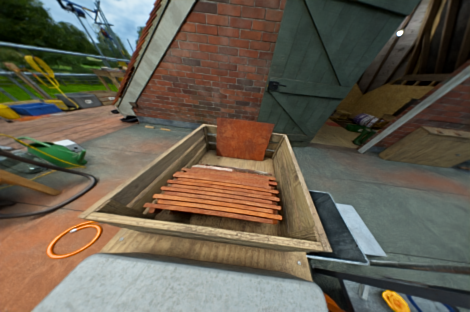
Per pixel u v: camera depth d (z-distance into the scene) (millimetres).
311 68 1158
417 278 749
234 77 1461
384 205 1213
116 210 228
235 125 535
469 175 1918
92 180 1051
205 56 1328
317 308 169
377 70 3561
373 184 1475
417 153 1869
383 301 523
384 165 1897
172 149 367
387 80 3651
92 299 155
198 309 158
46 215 824
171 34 1205
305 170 1564
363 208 1154
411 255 854
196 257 297
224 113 1854
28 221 784
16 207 845
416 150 1829
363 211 1125
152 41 1263
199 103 1768
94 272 175
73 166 1187
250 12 1053
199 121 2020
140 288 167
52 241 700
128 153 1476
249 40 1194
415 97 2943
